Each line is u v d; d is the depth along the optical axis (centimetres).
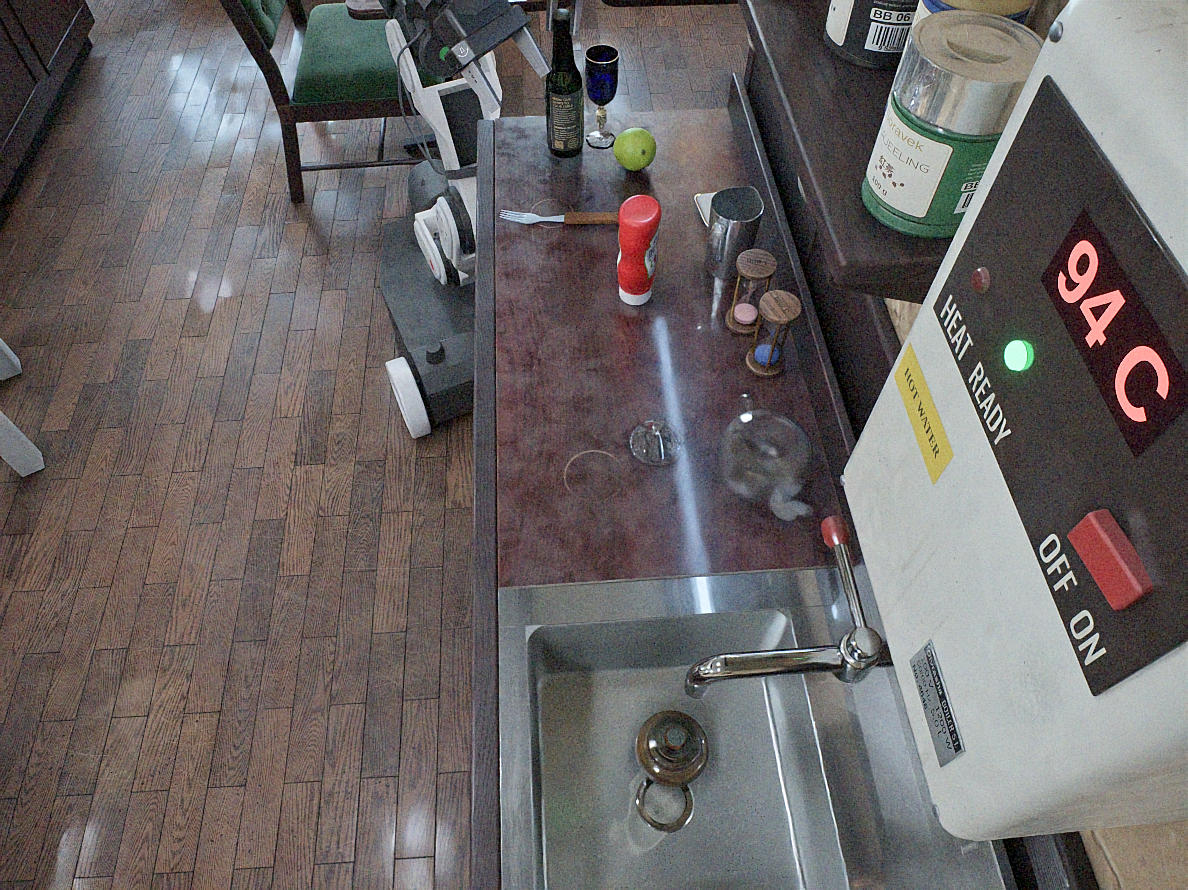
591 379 107.9
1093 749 31.1
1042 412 32.5
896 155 51.7
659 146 135.9
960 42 47.8
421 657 174.7
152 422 209.9
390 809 157.5
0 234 251.1
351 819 156.4
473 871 75.0
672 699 99.8
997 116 47.0
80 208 257.7
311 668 173.3
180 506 195.8
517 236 123.5
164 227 252.3
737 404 105.5
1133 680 28.4
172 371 219.5
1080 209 29.3
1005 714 37.1
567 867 89.3
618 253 121.3
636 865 89.4
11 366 215.8
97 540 190.6
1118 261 27.5
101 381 217.7
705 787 94.0
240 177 265.7
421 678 172.1
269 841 154.2
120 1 331.5
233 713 167.9
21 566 186.9
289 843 154.0
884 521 50.2
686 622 90.5
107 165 270.0
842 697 84.1
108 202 259.3
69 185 264.3
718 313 114.5
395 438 206.9
